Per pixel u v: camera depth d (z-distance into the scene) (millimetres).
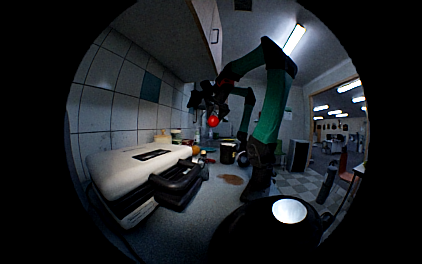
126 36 168
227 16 765
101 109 191
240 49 1549
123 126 309
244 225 54
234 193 252
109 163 105
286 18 502
